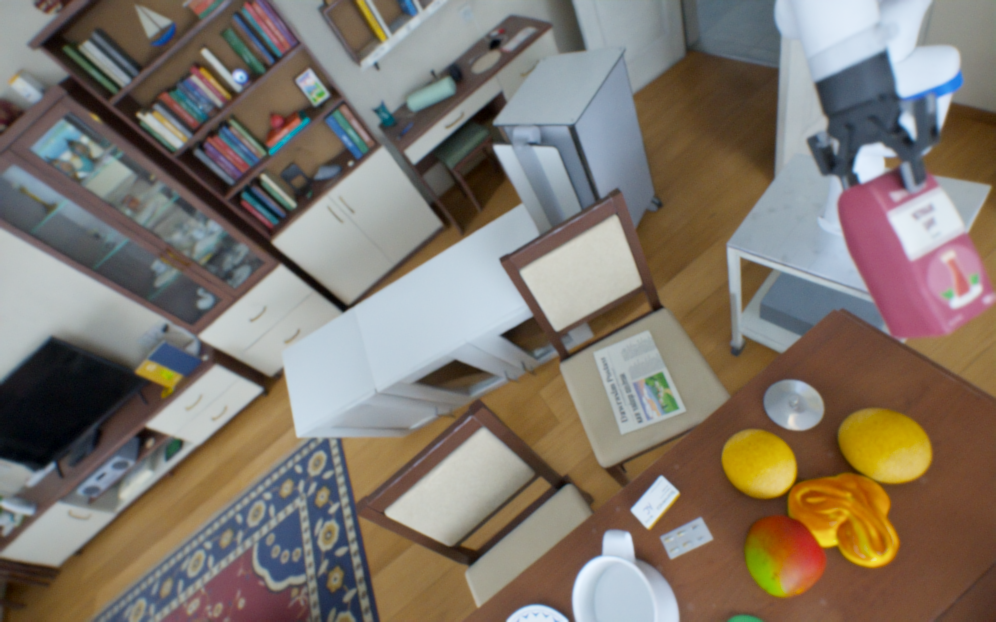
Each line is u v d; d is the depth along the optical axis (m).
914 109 0.464
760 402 0.883
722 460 0.830
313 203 2.522
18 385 2.379
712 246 2.005
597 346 1.455
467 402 2.151
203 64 2.136
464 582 1.696
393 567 1.870
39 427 2.561
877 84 0.480
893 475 0.692
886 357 0.822
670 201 2.271
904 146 0.487
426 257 3.019
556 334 1.422
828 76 0.504
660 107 2.729
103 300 2.590
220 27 2.138
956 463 0.696
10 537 2.634
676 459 0.899
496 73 2.408
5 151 1.756
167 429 2.728
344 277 2.889
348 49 2.268
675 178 2.342
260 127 2.458
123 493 2.907
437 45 2.676
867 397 0.802
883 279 0.521
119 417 2.808
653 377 1.301
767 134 2.211
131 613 2.460
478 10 2.672
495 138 3.219
